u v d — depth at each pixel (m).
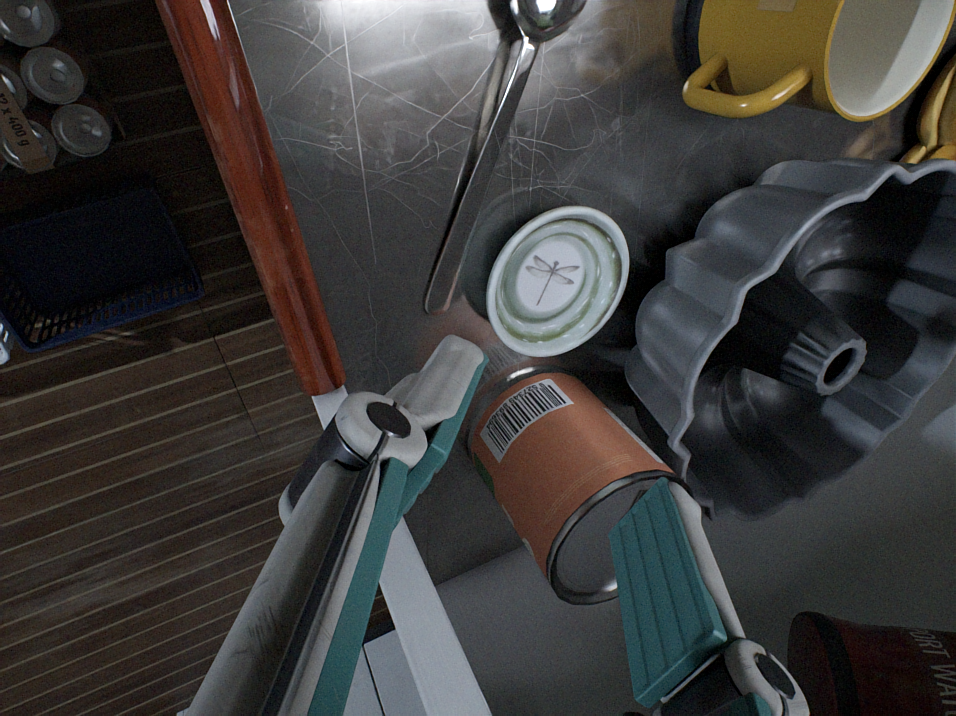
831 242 0.477
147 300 1.171
